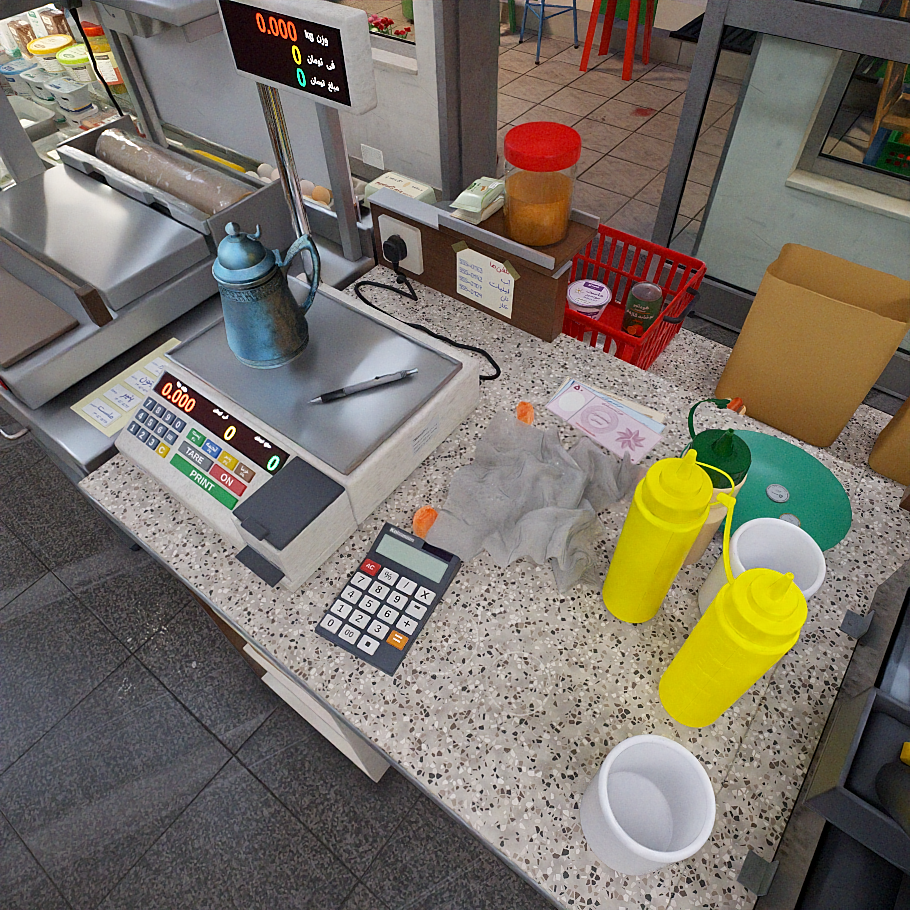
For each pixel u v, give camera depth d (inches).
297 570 27.65
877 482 31.98
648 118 136.19
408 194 55.55
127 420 35.69
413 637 26.87
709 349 49.86
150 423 31.93
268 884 51.12
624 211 113.10
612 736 24.68
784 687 25.70
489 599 28.43
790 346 39.66
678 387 36.46
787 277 41.62
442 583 28.17
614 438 34.00
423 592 27.91
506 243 35.23
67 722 59.45
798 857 19.89
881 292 38.57
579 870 21.93
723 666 20.04
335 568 29.58
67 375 36.30
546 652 26.85
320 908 50.05
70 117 74.05
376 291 42.68
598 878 21.76
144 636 64.71
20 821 54.26
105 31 45.31
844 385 39.12
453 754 24.39
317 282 31.00
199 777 56.27
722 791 23.38
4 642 64.57
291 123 40.78
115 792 55.60
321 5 23.54
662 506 20.82
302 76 25.69
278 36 25.07
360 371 31.50
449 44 90.69
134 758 57.35
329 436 28.87
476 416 35.38
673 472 20.99
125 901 50.53
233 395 30.65
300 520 26.58
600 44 156.70
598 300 49.81
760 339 40.66
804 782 23.25
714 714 23.32
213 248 44.82
